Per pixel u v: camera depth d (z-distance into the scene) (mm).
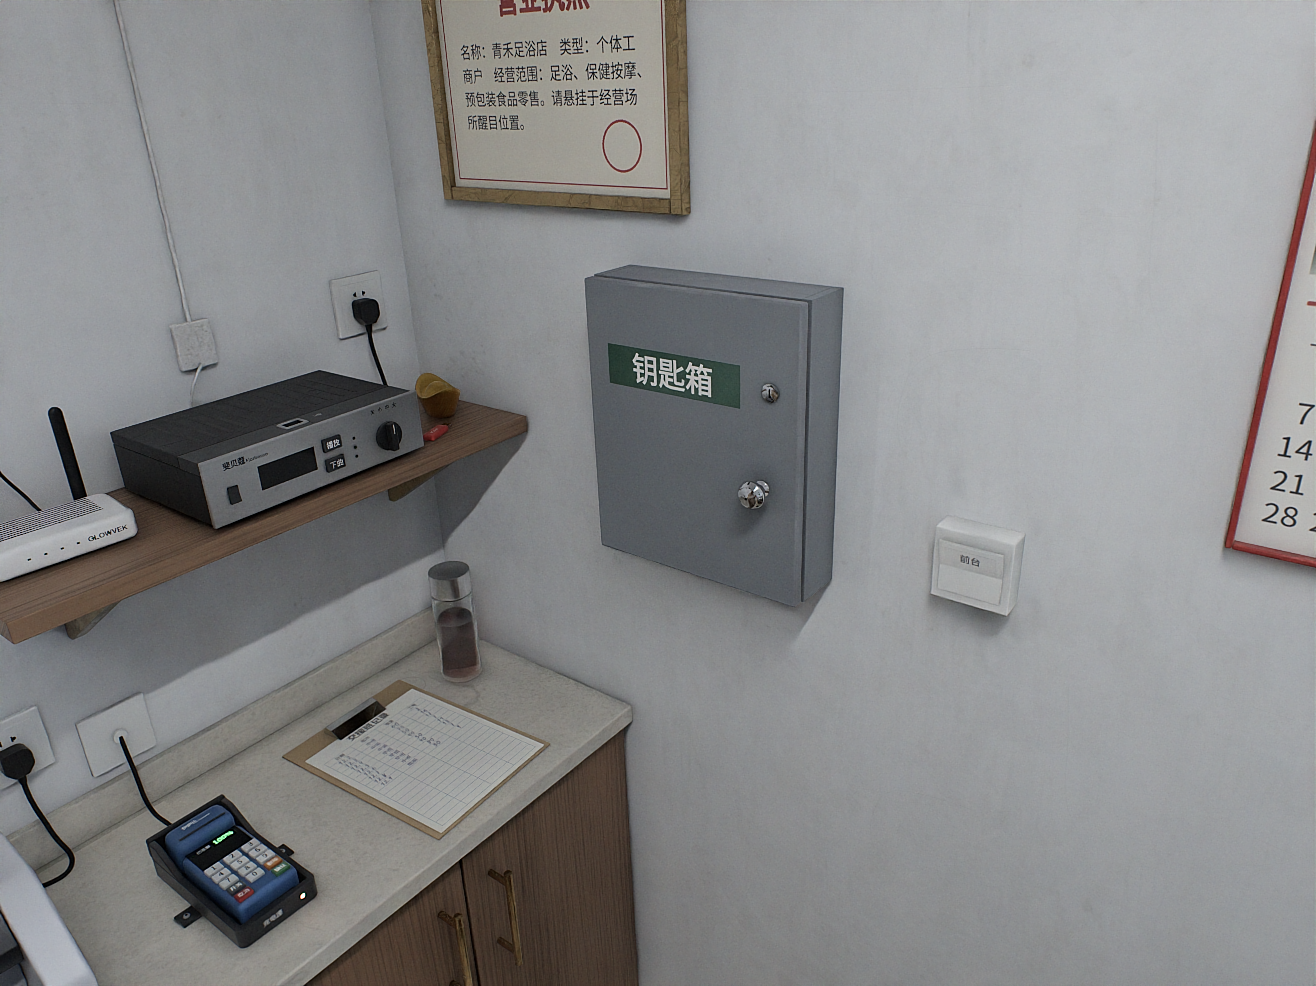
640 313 1138
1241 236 825
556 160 1243
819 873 1402
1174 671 986
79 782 1283
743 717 1390
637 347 1158
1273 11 762
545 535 1524
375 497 1566
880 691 1224
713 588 1341
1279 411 842
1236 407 871
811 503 1118
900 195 994
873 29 955
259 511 1132
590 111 1184
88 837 1292
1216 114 807
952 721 1172
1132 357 910
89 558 1057
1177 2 798
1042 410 979
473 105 1298
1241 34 779
